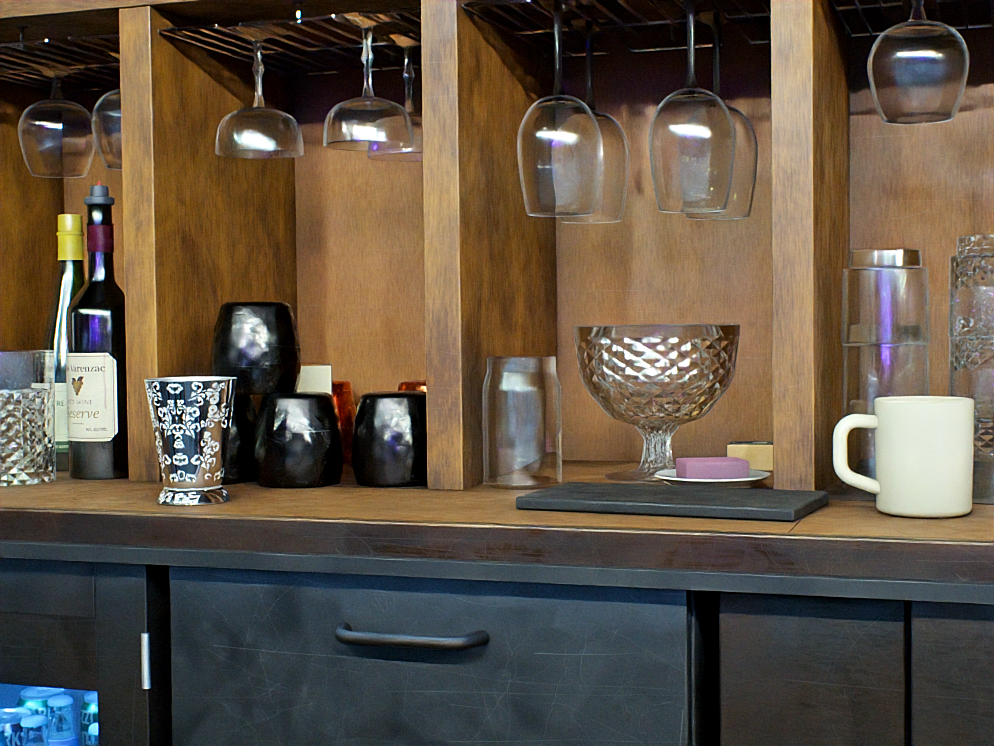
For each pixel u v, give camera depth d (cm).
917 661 114.6
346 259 187.1
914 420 122.7
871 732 117.1
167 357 160.1
